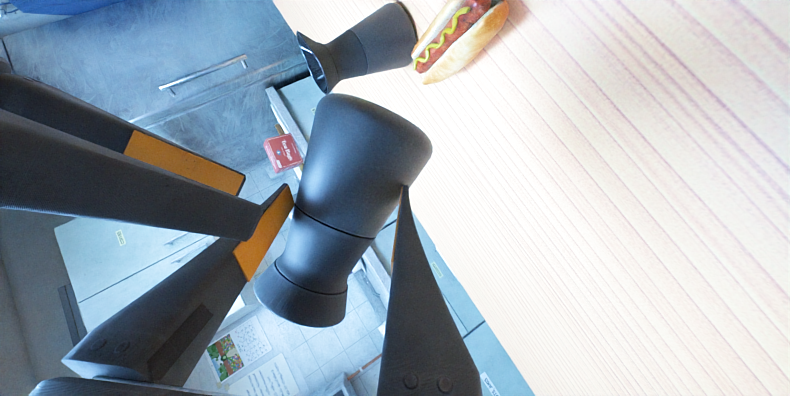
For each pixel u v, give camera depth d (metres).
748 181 0.195
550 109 0.296
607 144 0.264
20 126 0.091
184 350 0.119
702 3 0.173
